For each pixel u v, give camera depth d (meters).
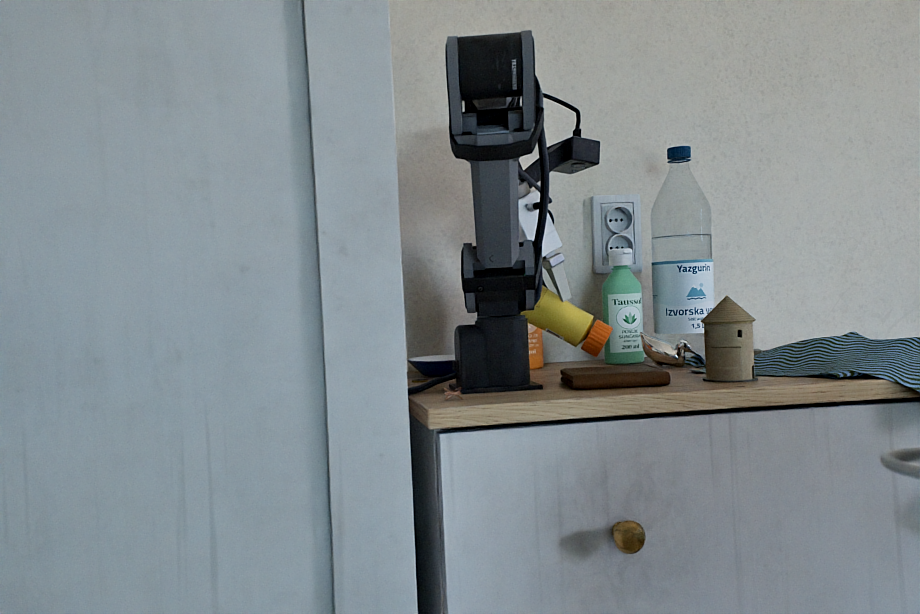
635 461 0.952
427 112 1.351
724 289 1.451
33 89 0.694
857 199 1.492
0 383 0.693
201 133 0.717
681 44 1.428
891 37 1.496
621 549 0.921
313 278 0.736
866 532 1.004
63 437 0.702
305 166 0.733
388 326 0.741
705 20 1.435
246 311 0.726
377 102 0.736
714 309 1.044
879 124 1.496
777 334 1.471
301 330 0.735
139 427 0.712
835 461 0.996
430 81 1.351
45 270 0.697
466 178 1.365
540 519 0.933
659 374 1.004
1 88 0.690
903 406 1.010
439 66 1.353
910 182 1.509
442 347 1.363
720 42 1.440
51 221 0.697
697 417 0.965
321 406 0.740
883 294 1.505
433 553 0.968
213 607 0.726
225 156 0.721
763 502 0.981
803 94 1.470
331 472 0.734
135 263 0.709
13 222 0.692
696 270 1.304
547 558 0.935
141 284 0.710
